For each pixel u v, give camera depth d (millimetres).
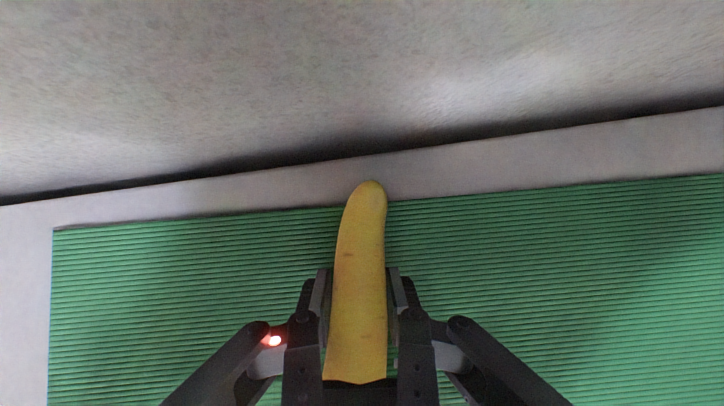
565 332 172
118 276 173
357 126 174
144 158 175
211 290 173
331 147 203
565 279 176
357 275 147
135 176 203
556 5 98
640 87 178
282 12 85
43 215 182
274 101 132
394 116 167
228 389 96
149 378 167
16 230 181
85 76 99
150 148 162
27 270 178
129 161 176
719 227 181
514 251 178
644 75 162
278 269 175
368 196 153
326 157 223
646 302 175
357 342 140
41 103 110
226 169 217
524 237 179
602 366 170
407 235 178
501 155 190
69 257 174
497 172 189
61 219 182
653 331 173
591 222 180
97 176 192
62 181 192
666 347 172
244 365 103
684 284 176
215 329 171
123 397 166
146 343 169
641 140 192
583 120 225
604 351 171
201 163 197
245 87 119
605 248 178
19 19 75
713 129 194
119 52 91
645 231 180
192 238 177
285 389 85
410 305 135
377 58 112
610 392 169
